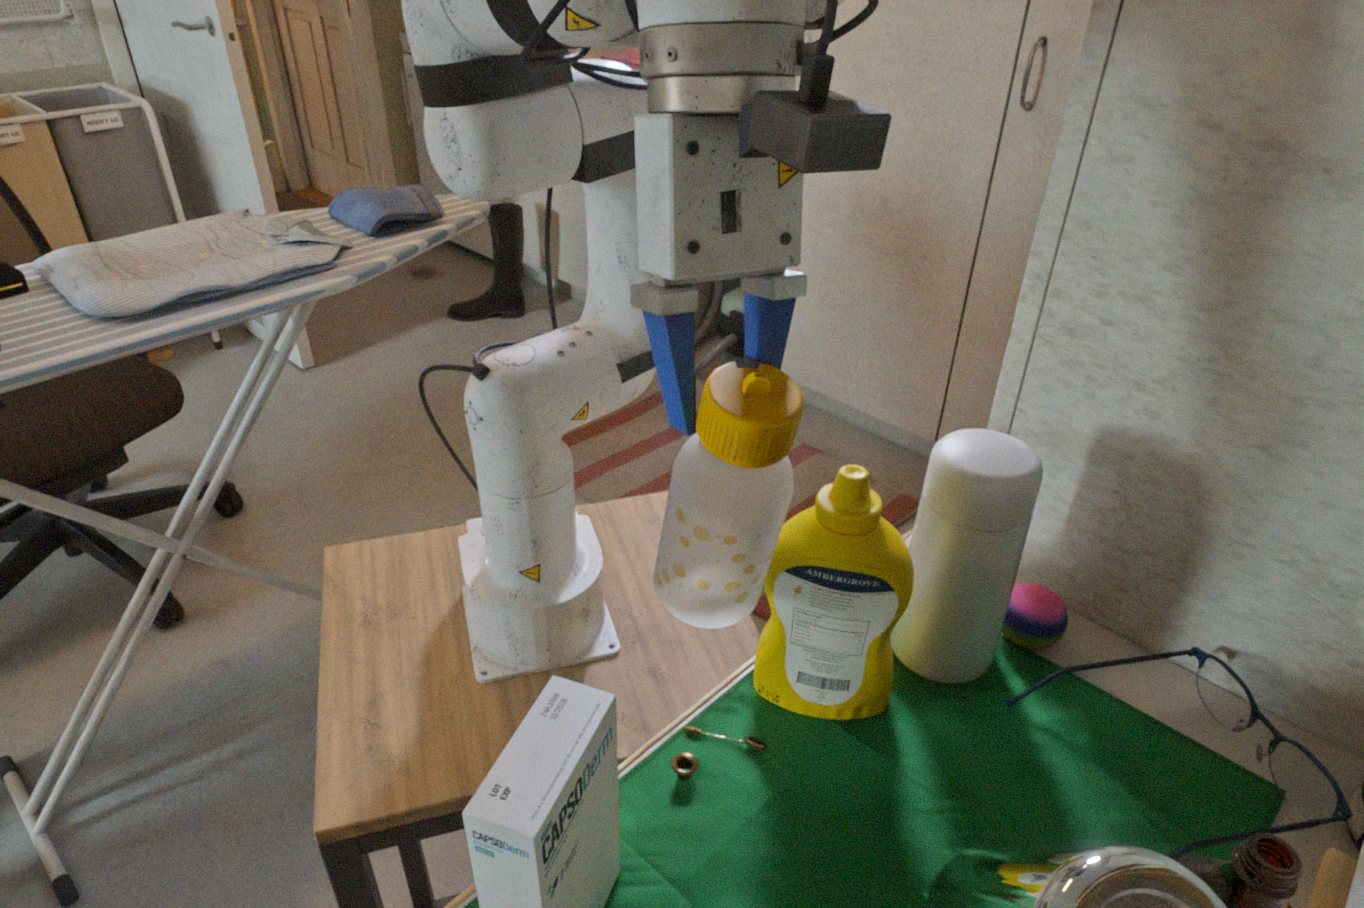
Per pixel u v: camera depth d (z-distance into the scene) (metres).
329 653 0.800
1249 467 0.583
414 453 2.514
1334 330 0.521
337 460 2.476
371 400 2.756
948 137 2.063
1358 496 0.546
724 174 0.421
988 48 1.923
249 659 1.853
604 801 0.462
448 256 3.783
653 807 0.559
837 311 2.483
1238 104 0.511
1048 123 1.896
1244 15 0.493
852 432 2.659
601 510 0.986
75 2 2.722
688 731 0.606
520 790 0.394
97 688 1.514
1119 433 0.636
